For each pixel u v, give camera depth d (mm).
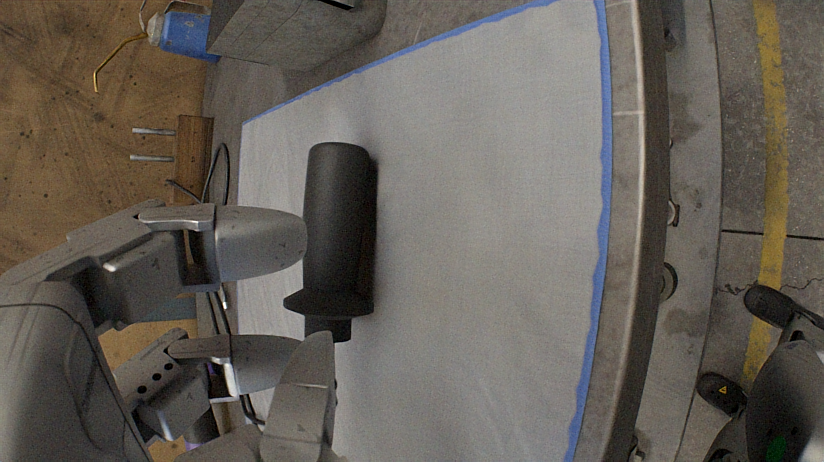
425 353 183
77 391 59
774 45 615
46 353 55
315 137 269
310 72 281
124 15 514
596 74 119
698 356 635
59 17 441
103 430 66
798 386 230
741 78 685
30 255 454
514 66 145
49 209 473
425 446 182
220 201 483
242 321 409
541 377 135
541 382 135
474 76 160
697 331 642
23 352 51
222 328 490
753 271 683
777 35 606
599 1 115
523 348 142
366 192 205
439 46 176
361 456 228
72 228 500
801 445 180
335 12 192
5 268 426
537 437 135
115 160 541
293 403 91
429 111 182
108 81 516
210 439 463
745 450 474
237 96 438
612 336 117
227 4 196
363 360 223
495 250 153
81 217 510
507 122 148
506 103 148
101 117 517
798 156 602
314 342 116
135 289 92
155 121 580
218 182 494
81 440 56
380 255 210
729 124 719
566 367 128
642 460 694
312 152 196
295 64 266
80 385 61
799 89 586
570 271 129
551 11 130
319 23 198
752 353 671
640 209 111
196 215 113
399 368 198
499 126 151
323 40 223
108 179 536
